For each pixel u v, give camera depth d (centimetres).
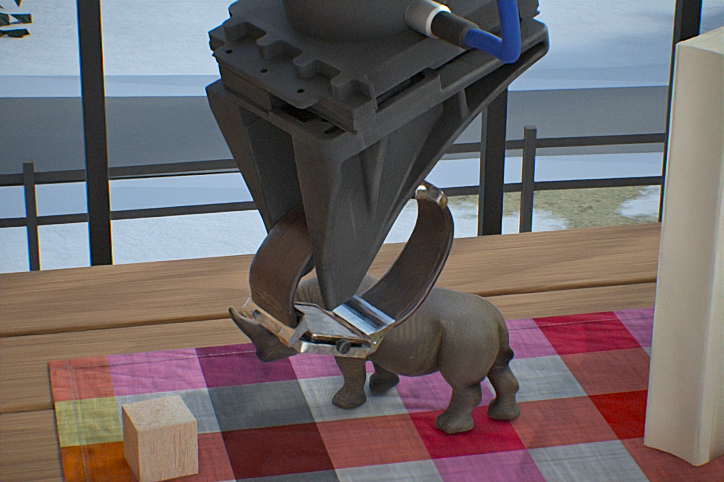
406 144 63.1
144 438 73.0
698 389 74.5
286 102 60.5
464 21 57.7
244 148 63.1
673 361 75.1
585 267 95.0
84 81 97.1
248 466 75.3
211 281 92.8
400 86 60.1
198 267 94.4
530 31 62.7
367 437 77.7
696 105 70.8
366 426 78.6
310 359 84.5
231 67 60.7
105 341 86.2
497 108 103.1
